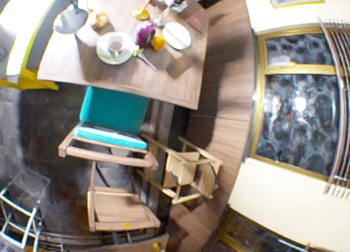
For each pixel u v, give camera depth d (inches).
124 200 28.25
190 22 23.82
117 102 28.65
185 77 26.32
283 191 22.26
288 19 18.13
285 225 17.59
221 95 45.88
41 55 16.39
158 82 23.04
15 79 15.67
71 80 14.14
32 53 13.84
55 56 11.21
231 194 36.67
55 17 14.09
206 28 27.55
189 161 32.97
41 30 12.81
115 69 18.08
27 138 23.65
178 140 64.82
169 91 24.72
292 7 14.20
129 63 19.20
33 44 12.87
